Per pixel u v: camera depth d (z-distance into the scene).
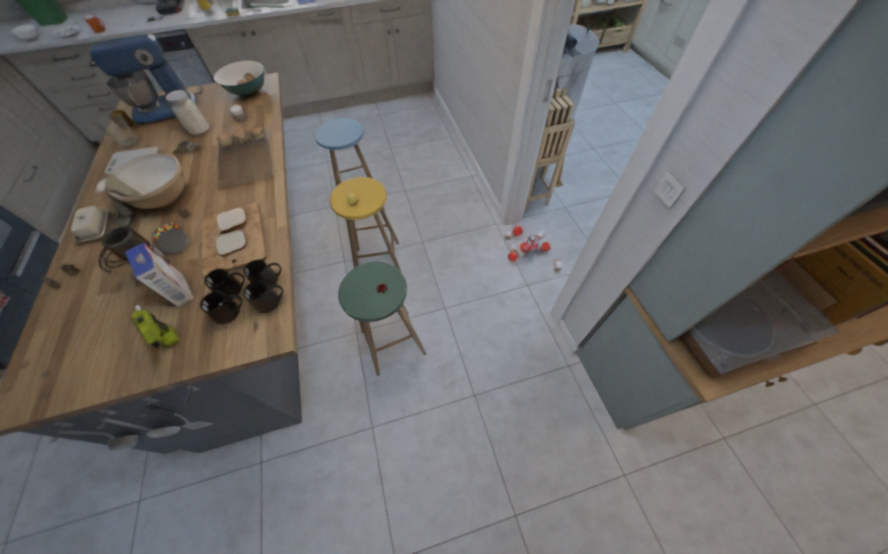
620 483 1.698
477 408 1.909
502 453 1.784
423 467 1.757
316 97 3.380
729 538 1.570
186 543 1.609
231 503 1.692
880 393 1.900
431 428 1.858
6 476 1.782
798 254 0.866
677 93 0.968
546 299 2.279
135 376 1.120
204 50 2.833
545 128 2.118
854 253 1.115
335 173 2.395
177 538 1.621
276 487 1.725
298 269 2.464
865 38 0.621
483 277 2.387
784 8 0.709
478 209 2.745
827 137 0.707
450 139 3.256
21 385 1.113
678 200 1.076
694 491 1.672
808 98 0.720
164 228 1.443
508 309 2.245
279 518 1.654
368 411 1.915
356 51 3.156
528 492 1.687
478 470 1.744
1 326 2.065
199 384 1.204
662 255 1.216
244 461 1.793
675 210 1.096
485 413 1.894
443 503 1.671
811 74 0.706
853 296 1.160
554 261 2.407
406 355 2.089
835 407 1.866
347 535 1.611
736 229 0.937
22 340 1.201
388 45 3.192
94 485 1.750
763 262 0.891
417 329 2.182
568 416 1.875
